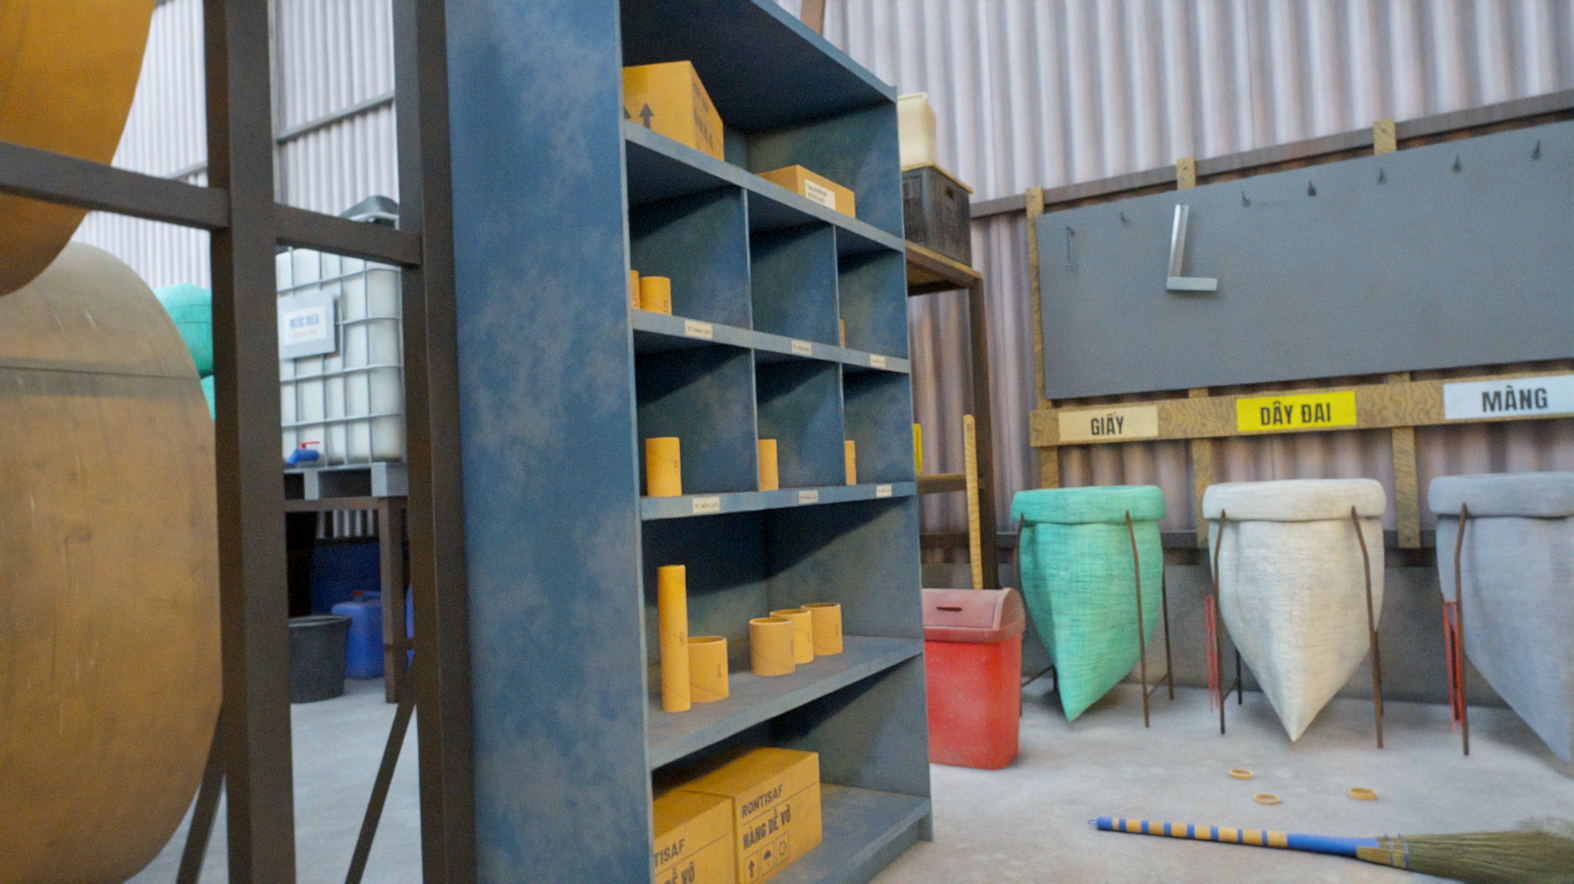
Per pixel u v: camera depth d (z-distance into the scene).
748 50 2.012
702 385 1.780
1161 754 2.846
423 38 1.565
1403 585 3.319
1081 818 2.361
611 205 1.451
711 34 1.933
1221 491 3.037
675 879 1.605
